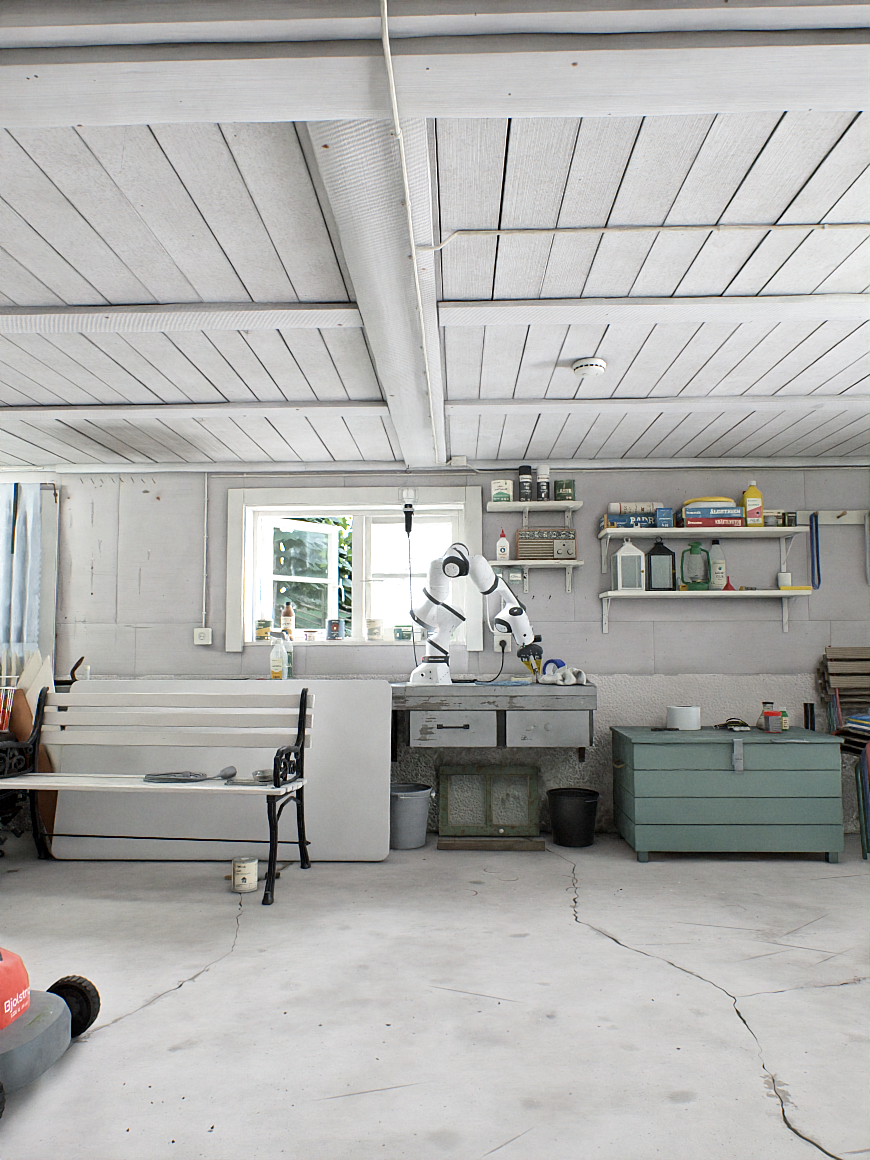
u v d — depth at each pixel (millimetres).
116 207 1758
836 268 2060
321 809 3608
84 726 3736
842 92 1294
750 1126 1608
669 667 4147
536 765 4134
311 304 2248
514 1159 1508
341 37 1205
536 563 4013
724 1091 1734
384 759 3657
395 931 2705
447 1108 1675
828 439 3805
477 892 3123
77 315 2276
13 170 1621
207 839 3491
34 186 1678
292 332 2470
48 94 1290
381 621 4241
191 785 3185
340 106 1327
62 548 4286
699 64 1228
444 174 1639
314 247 1940
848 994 2207
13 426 3541
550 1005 2150
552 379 2919
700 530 3940
